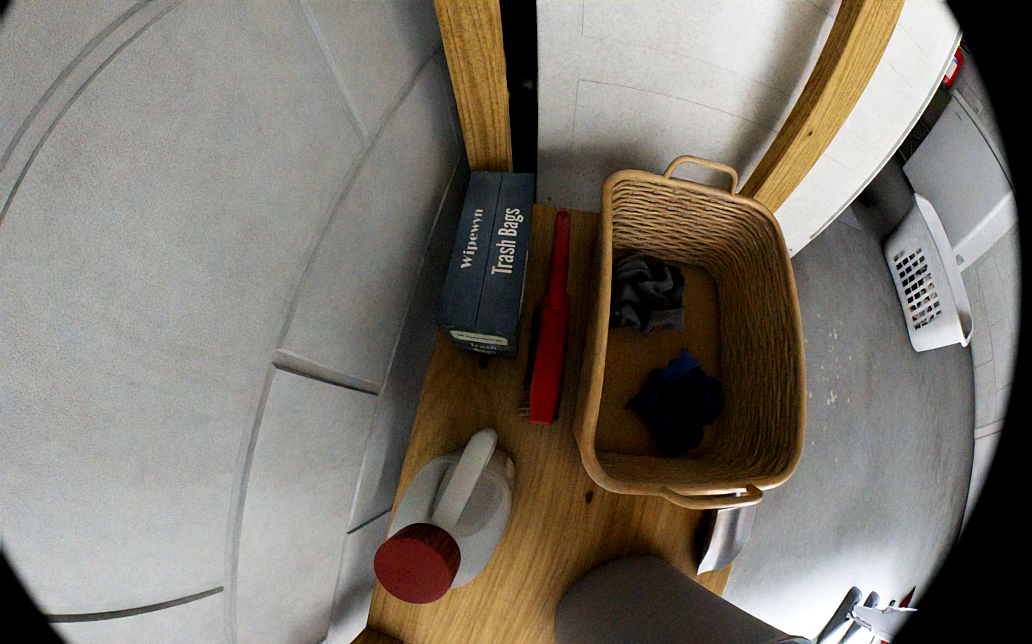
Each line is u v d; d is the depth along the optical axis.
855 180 0.257
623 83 0.350
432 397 0.405
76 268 0.054
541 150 0.513
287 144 0.173
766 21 0.171
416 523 0.149
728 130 0.341
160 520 0.078
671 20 0.239
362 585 0.325
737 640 0.055
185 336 0.119
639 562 0.243
